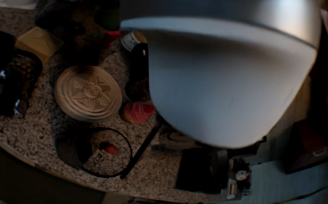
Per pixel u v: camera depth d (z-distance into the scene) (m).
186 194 0.382
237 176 0.960
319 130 0.504
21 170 0.543
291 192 0.705
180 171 0.405
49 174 0.693
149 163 0.333
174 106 0.054
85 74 0.219
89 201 0.773
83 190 0.809
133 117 0.309
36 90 0.195
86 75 0.221
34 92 0.191
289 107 0.630
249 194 1.005
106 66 0.355
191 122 0.051
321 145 0.423
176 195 0.345
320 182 0.488
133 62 0.373
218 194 0.572
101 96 0.230
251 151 0.618
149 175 0.312
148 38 0.052
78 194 0.754
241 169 1.101
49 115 0.202
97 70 0.243
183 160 0.444
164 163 0.375
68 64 0.265
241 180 0.986
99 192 0.897
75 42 0.295
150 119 0.411
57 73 0.239
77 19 0.317
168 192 0.328
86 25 0.341
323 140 0.432
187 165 0.450
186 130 0.057
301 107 0.599
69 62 0.269
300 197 0.515
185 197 0.371
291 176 0.900
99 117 0.212
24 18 0.178
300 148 0.589
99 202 0.827
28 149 0.147
